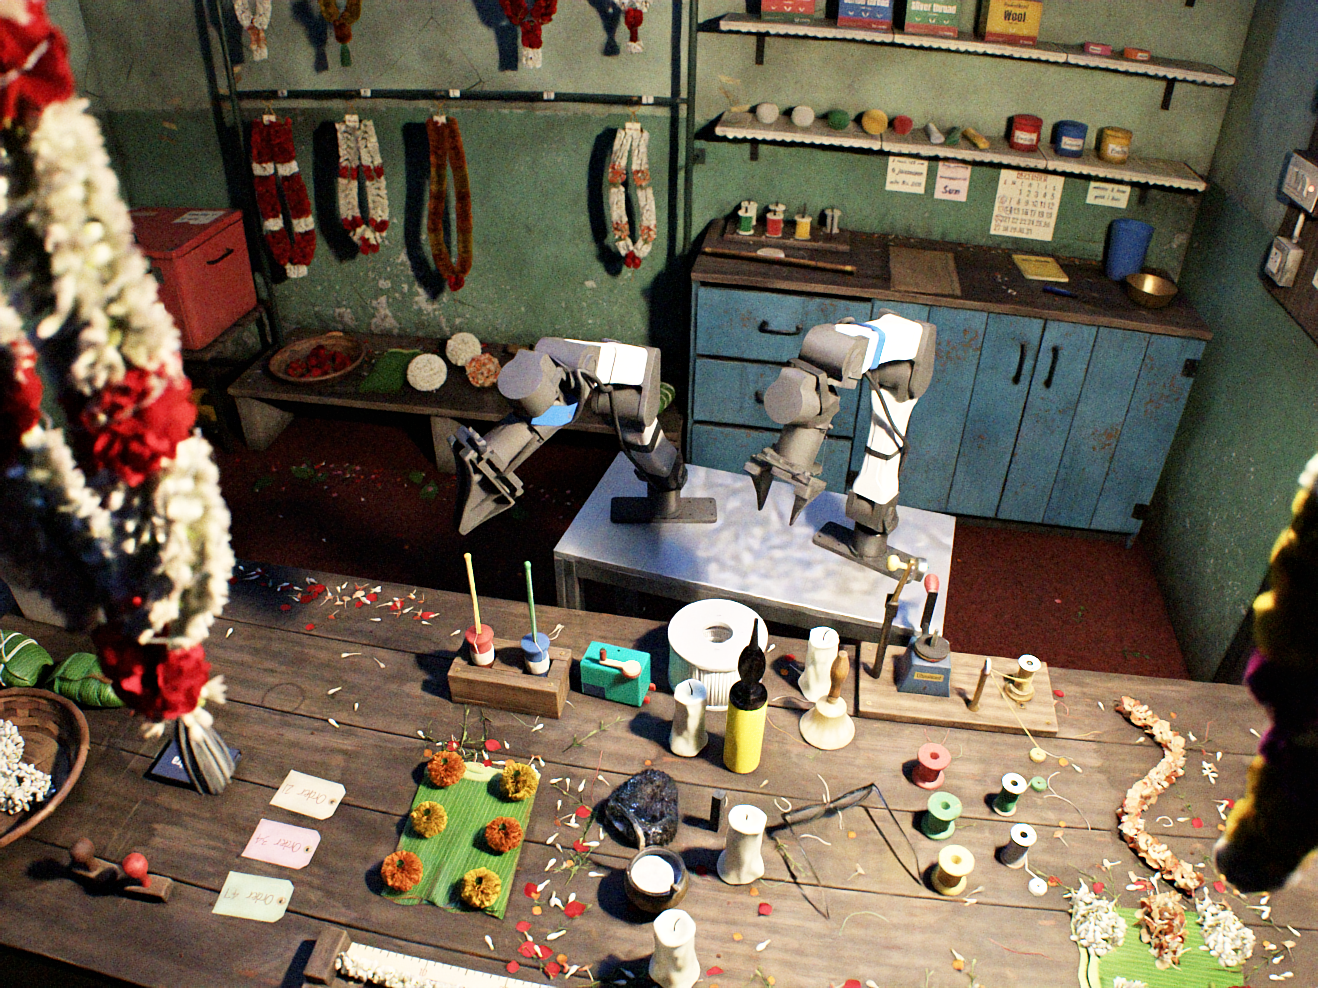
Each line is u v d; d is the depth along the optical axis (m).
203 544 0.495
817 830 1.213
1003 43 2.355
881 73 2.618
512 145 2.932
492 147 2.946
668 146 2.856
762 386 2.756
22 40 0.342
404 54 2.804
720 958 1.058
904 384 1.421
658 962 1.005
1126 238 2.580
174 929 1.044
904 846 1.191
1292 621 0.387
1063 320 2.463
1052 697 1.412
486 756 1.297
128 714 1.323
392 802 1.228
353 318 3.409
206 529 0.486
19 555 0.497
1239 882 0.484
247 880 1.108
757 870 1.134
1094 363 2.527
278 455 3.217
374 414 3.459
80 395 0.419
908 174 2.778
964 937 1.077
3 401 0.446
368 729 1.338
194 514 0.484
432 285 3.277
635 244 2.838
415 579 2.696
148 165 3.161
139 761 1.252
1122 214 2.720
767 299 2.594
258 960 1.022
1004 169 2.713
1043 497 2.810
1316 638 0.384
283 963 1.021
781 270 2.609
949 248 2.819
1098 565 2.816
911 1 2.342
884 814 1.234
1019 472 2.774
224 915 1.067
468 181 2.803
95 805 1.183
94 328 0.390
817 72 2.649
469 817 1.209
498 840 1.149
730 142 2.817
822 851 1.185
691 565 1.638
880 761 1.311
